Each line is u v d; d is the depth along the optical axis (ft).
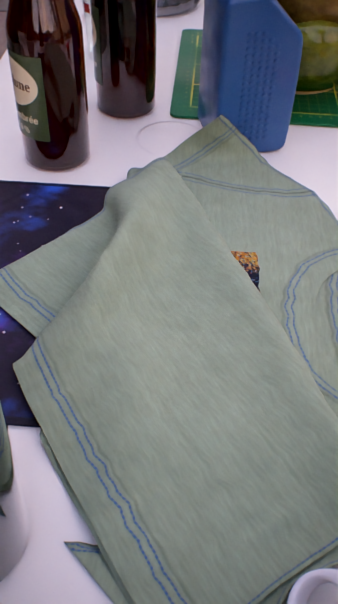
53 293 1.469
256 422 1.209
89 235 1.621
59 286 1.485
